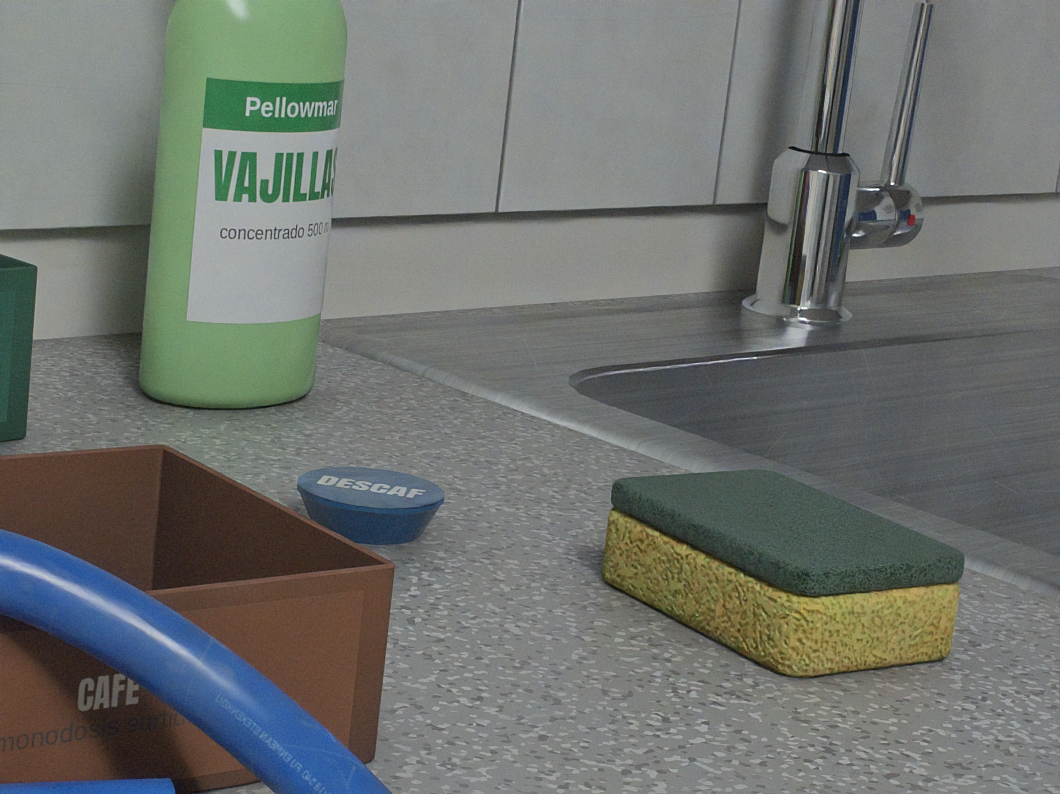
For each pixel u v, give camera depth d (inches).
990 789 24.51
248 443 34.37
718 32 48.07
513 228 45.96
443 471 34.06
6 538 20.19
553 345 42.69
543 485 33.92
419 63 42.99
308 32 35.23
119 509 26.00
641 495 29.11
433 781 23.11
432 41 43.08
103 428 34.29
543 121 45.39
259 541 24.71
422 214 43.89
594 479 34.54
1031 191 56.61
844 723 25.91
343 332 41.52
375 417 36.64
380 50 42.32
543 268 46.75
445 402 38.08
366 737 23.21
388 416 36.79
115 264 39.97
